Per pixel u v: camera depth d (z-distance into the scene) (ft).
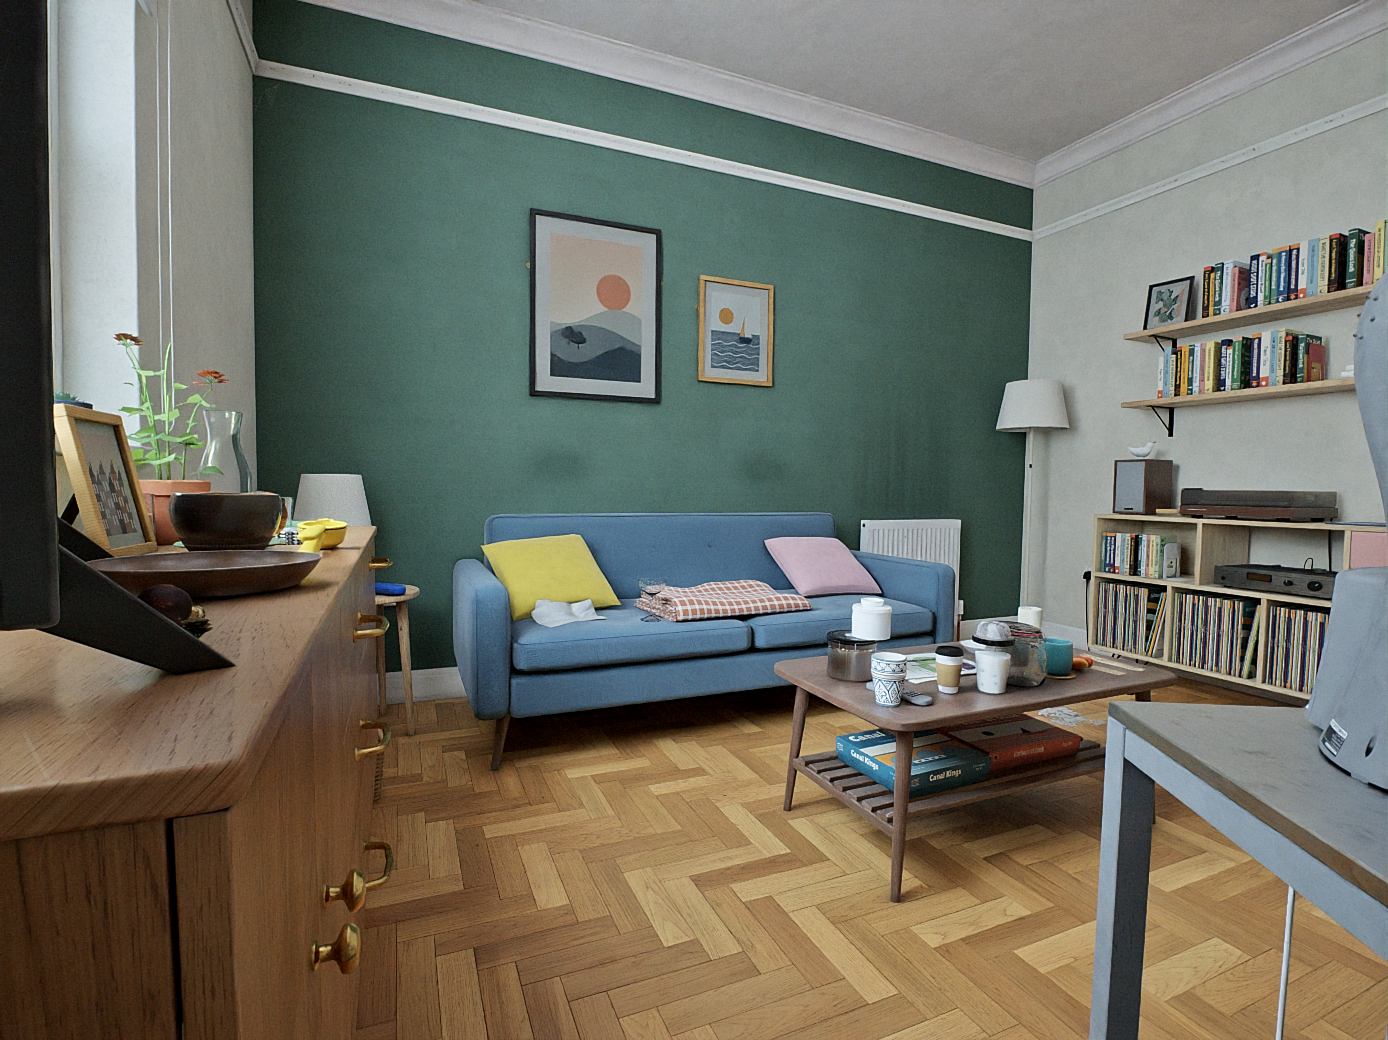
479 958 4.220
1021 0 8.613
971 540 13.174
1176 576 10.276
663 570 9.817
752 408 11.106
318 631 1.694
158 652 1.229
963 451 12.973
